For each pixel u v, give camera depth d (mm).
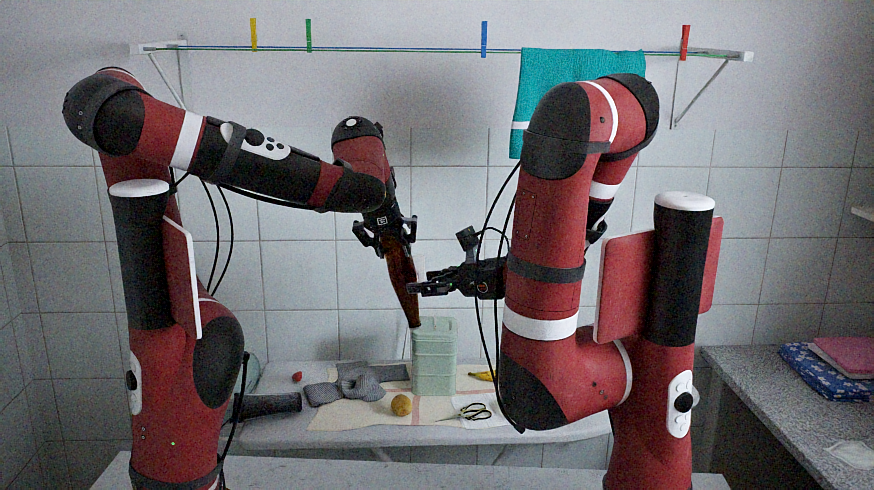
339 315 1898
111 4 1617
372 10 1659
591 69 1408
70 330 1861
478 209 1829
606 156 988
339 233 1825
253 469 1348
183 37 1646
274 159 1047
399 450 2045
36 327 1853
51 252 1791
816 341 1864
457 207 1824
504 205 1830
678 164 1826
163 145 986
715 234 1068
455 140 1768
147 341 1042
